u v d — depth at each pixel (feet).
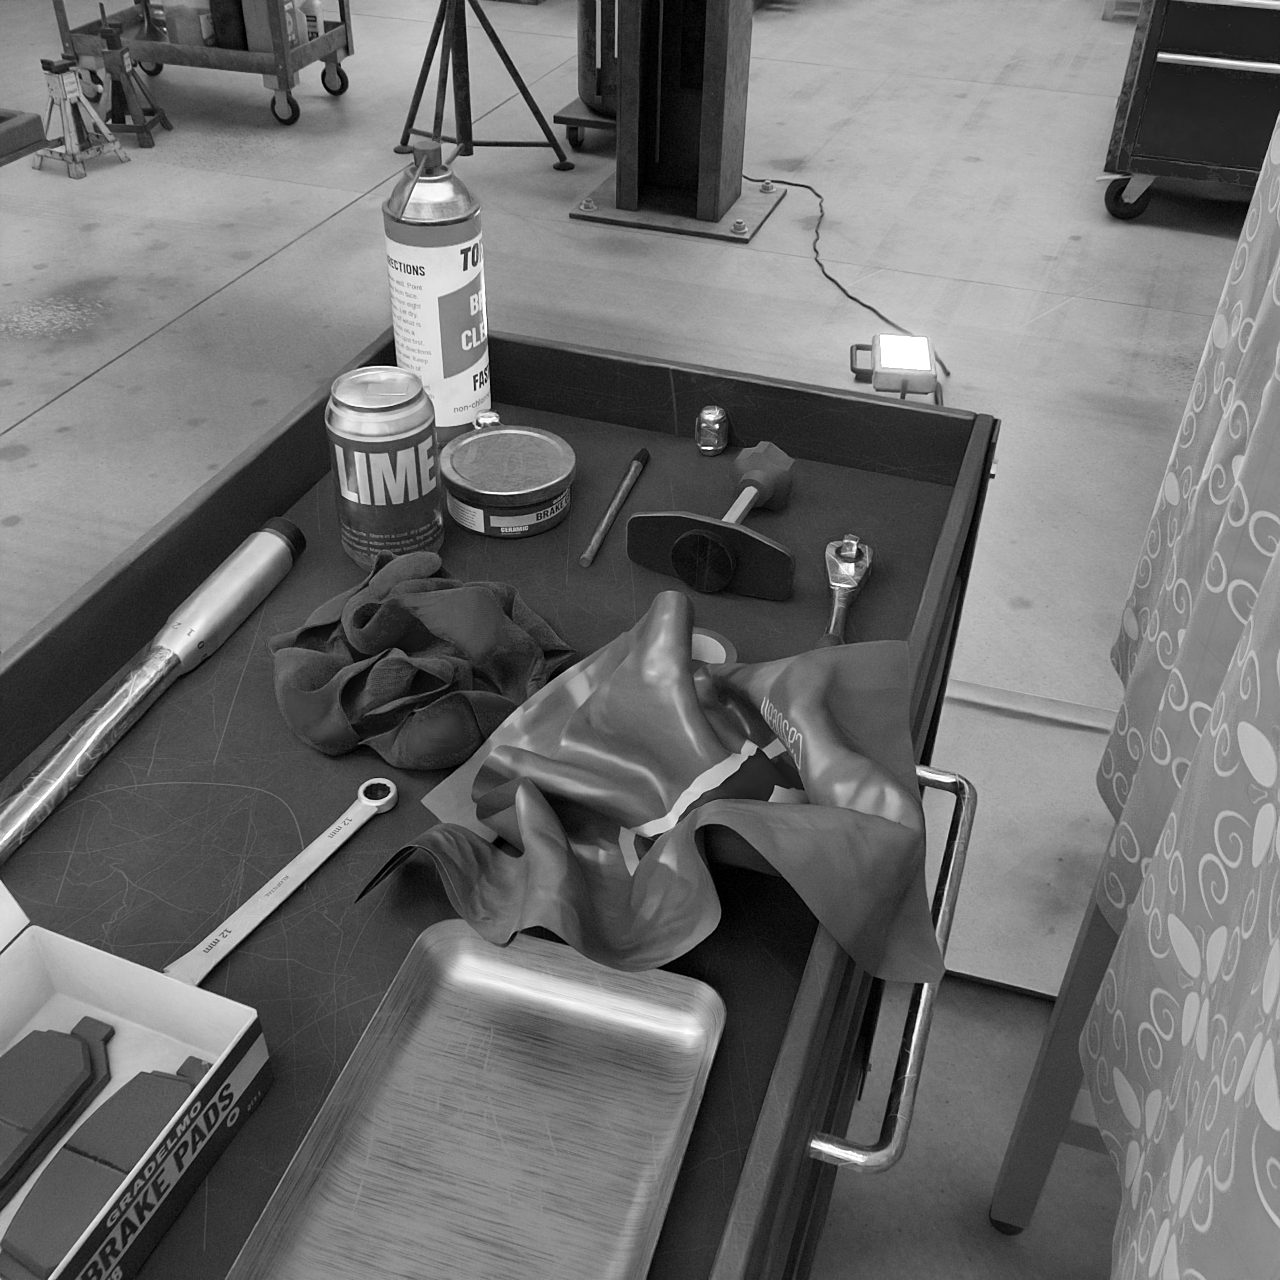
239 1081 1.762
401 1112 1.792
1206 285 11.353
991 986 5.473
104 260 11.319
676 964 2.035
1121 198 12.444
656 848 1.997
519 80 12.801
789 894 2.151
